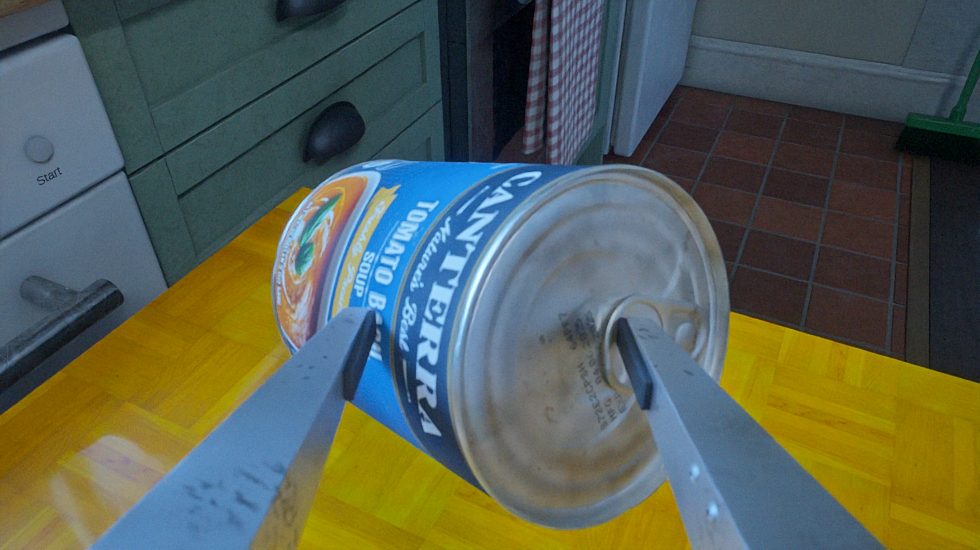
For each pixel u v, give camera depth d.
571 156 1.234
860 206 1.828
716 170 1.967
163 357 0.378
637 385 0.149
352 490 0.315
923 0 1.992
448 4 0.918
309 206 0.232
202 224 0.645
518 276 0.155
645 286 0.178
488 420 0.156
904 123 2.173
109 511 0.308
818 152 2.041
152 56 0.550
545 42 1.046
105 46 0.503
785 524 0.097
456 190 0.178
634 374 0.153
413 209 0.182
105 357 0.379
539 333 0.161
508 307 0.155
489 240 0.150
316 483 0.125
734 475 0.108
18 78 0.439
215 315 0.404
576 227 0.162
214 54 0.605
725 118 2.209
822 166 1.982
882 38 2.085
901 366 0.373
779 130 2.145
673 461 0.128
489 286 0.150
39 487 0.317
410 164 0.224
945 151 1.965
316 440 0.123
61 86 0.465
